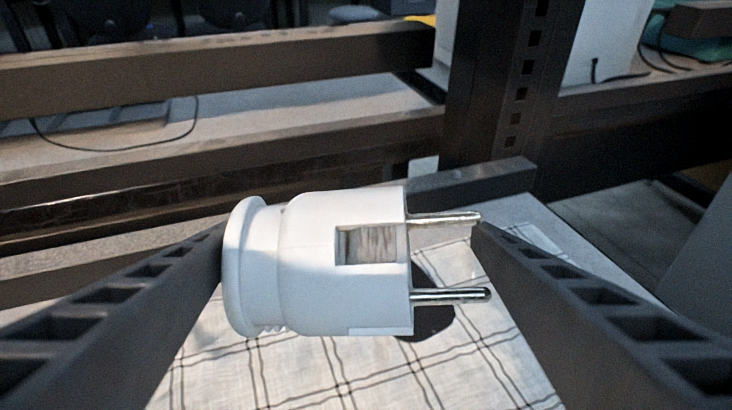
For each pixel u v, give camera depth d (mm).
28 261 288
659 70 746
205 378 248
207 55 375
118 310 55
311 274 83
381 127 485
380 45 427
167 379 247
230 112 588
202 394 239
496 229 100
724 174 1710
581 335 56
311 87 672
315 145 469
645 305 58
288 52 399
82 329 55
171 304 67
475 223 98
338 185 577
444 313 285
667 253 1457
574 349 57
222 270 88
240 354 261
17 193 386
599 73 662
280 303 88
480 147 417
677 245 1492
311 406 233
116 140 516
